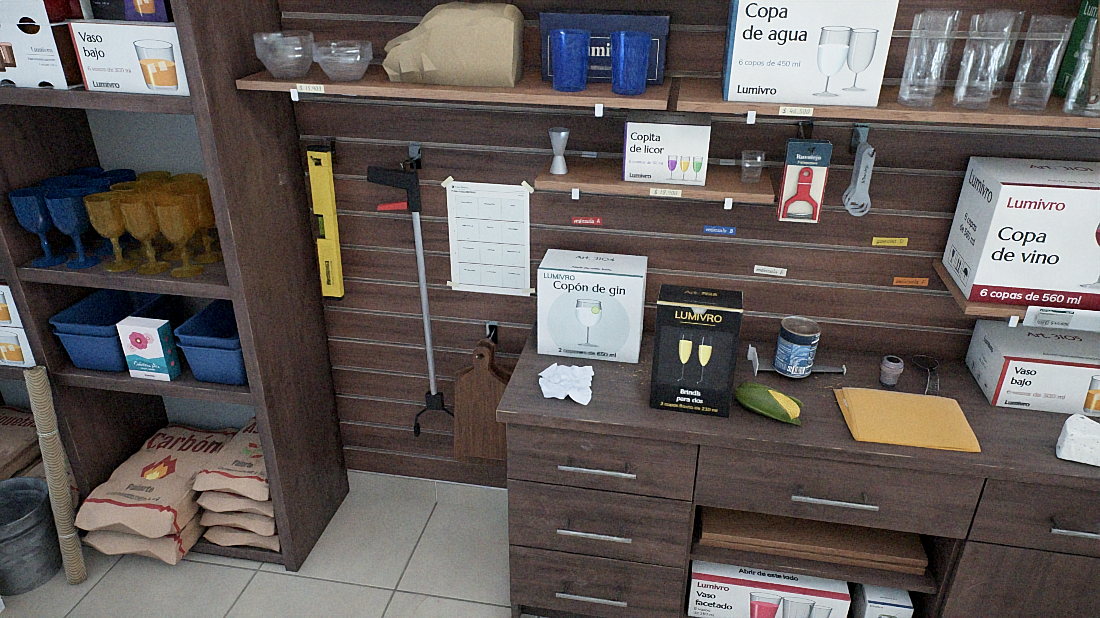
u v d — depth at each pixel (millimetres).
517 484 1717
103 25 1510
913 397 1664
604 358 1811
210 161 1582
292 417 1987
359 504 2345
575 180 1611
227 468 2042
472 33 1493
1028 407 1645
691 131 1539
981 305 1521
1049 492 1491
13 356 1938
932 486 1531
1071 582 1573
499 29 1487
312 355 2067
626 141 1572
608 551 1758
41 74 1580
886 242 1743
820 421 1595
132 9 1556
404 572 2100
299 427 2030
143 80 1547
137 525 1970
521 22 1588
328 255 1913
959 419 1593
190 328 1884
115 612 1973
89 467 2085
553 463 1673
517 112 1759
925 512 1560
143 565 2117
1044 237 1454
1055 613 1614
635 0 1610
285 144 1834
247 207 1697
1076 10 1483
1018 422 1603
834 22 1352
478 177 1846
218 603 1999
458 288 1990
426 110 1795
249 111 1674
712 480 1618
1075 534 1471
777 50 1388
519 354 2050
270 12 1724
